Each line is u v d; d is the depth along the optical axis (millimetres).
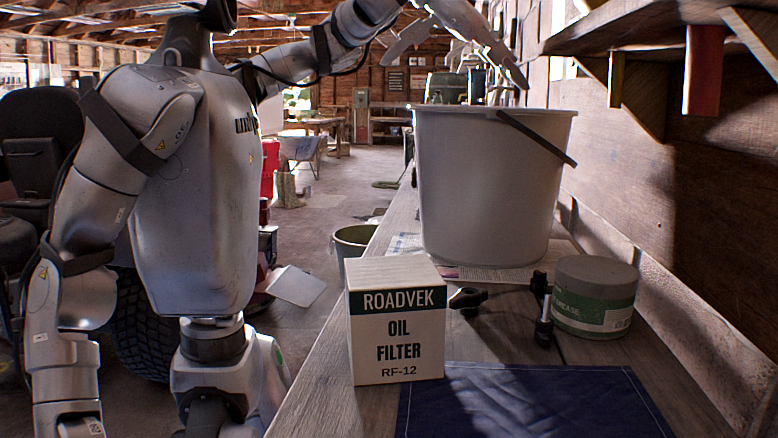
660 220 548
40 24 6413
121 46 8635
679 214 498
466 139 644
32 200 1549
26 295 1326
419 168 741
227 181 476
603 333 478
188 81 420
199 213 470
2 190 1787
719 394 451
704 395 368
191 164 454
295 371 1864
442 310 398
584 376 413
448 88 5355
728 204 395
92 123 361
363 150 10122
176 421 1510
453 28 564
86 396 351
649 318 668
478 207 668
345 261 454
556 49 484
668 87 527
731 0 197
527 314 550
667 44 371
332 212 4555
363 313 389
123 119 366
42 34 6627
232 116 476
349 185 5988
